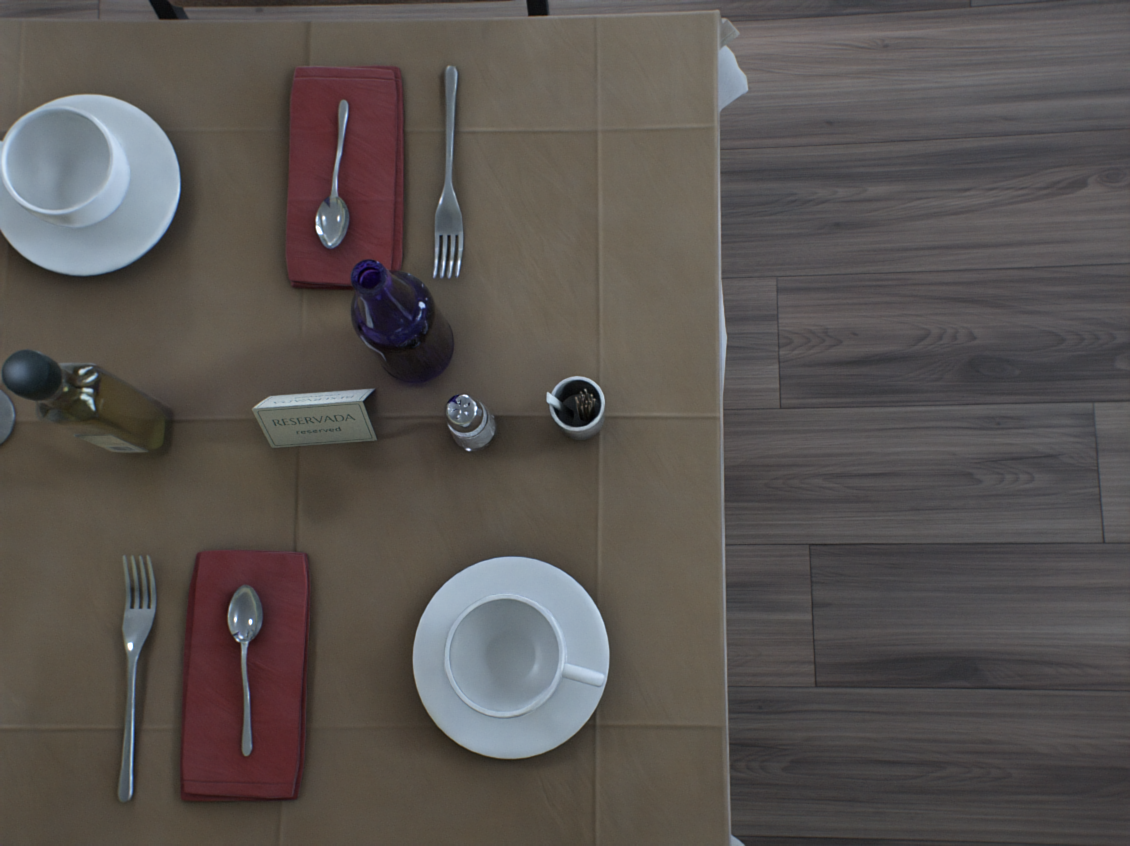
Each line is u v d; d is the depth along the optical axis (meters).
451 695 1.058
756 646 1.803
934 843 1.747
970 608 1.794
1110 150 1.889
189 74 1.177
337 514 1.102
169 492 1.114
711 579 1.073
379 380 1.119
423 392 1.115
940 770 1.761
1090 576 1.792
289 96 1.168
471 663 1.049
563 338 1.115
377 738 1.069
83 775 1.079
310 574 1.095
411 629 1.082
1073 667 1.774
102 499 1.117
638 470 1.092
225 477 1.113
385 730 1.069
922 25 1.938
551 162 1.143
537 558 1.085
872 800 1.760
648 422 1.098
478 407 1.029
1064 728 1.761
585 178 1.138
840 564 1.815
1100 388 1.834
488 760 1.060
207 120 1.169
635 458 1.094
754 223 1.905
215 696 1.071
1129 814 1.739
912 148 1.908
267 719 1.065
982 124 1.907
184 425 1.123
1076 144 1.893
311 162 1.143
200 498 1.112
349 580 1.092
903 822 1.753
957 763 1.762
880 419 1.845
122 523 1.112
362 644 1.082
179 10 1.383
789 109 1.930
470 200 1.141
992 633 1.787
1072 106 1.903
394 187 1.138
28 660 1.097
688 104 1.143
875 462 1.835
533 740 1.043
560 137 1.146
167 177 1.143
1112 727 1.758
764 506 1.835
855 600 1.805
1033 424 1.831
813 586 1.812
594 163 1.140
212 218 1.153
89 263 1.134
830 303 1.878
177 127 1.169
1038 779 1.753
